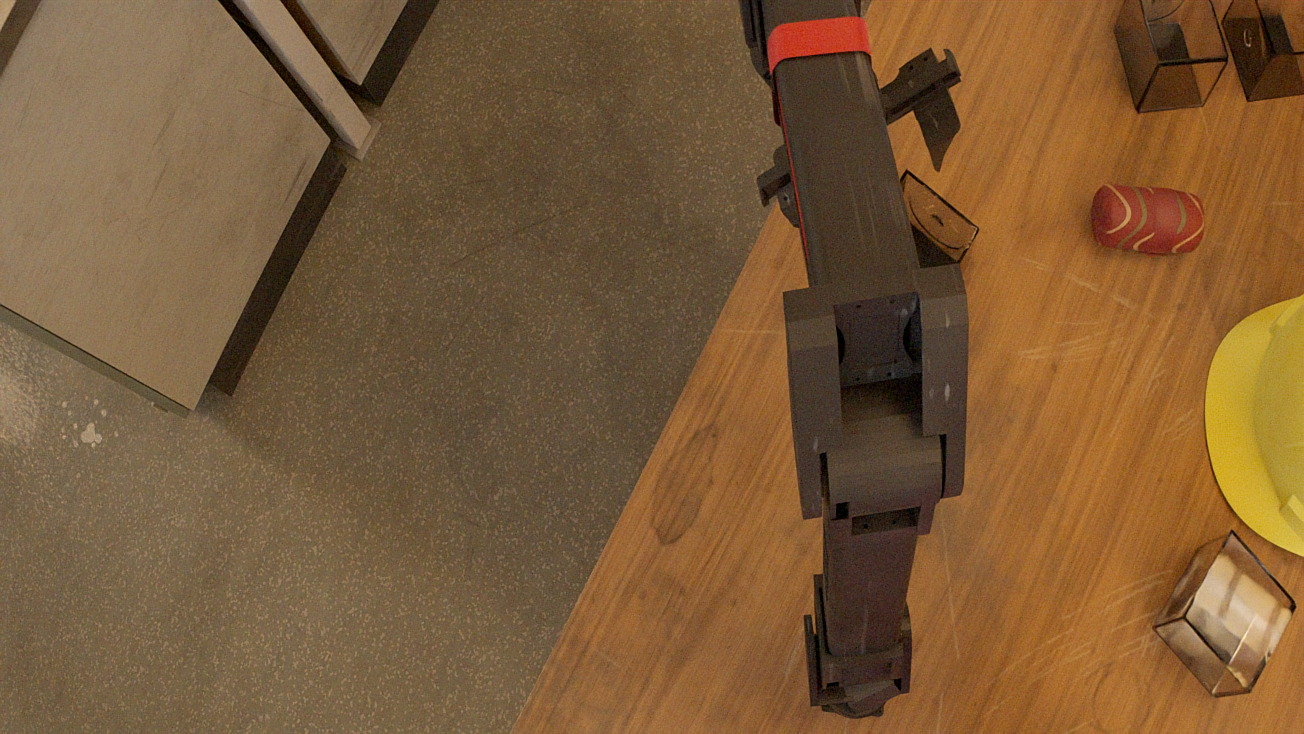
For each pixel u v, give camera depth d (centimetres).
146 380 180.0
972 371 82.8
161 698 202.3
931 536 82.4
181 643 202.2
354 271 200.3
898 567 56.9
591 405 182.5
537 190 190.6
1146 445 77.3
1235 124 76.9
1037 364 81.1
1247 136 76.5
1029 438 80.7
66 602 212.6
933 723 80.6
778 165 72.8
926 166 85.8
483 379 189.3
